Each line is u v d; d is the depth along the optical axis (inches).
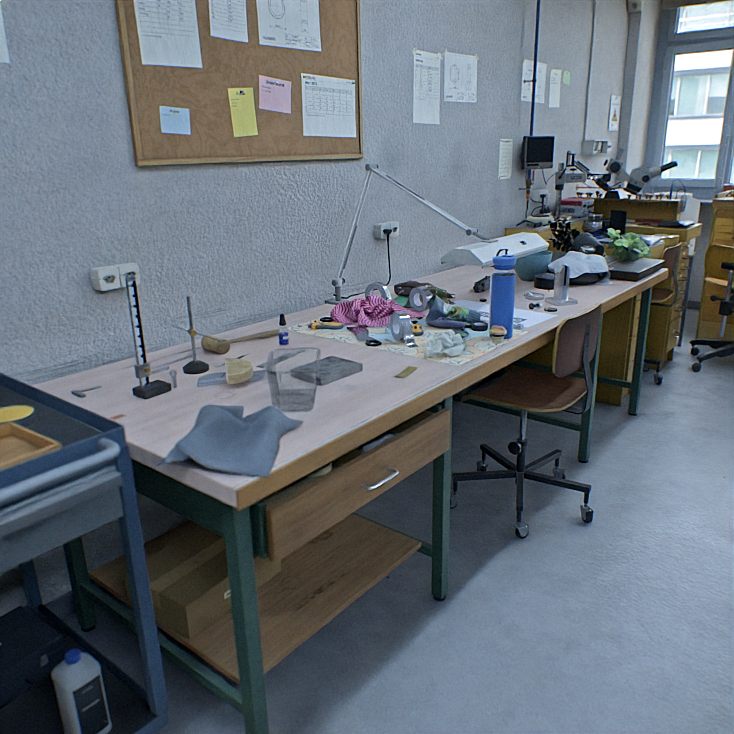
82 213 71.28
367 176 98.17
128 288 60.65
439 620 76.49
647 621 75.58
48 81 66.02
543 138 145.11
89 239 72.44
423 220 122.04
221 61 80.91
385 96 107.06
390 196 112.97
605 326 135.06
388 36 104.91
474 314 86.74
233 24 81.21
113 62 70.85
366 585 71.13
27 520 42.48
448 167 125.28
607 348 136.02
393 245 116.23
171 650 63.46
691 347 176.52
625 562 86.35
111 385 67.51
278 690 67.02
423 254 124.12
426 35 112.50
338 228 104.08
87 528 46.99
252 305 92.93
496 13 128.44
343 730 62.23
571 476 109.11
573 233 128.41
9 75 63.14
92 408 61.47
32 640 62.52
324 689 67.02
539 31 143.26
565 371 85.35
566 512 98.43
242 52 83.09
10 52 62.83
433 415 67.93
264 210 91.41
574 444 120.76
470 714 63.69
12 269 66.68
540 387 96.65
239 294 90.69
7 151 64.26
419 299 96.52
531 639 73.22
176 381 66.27
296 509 52.72
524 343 79.17
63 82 67.18
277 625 65.38
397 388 64.95
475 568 85.80
